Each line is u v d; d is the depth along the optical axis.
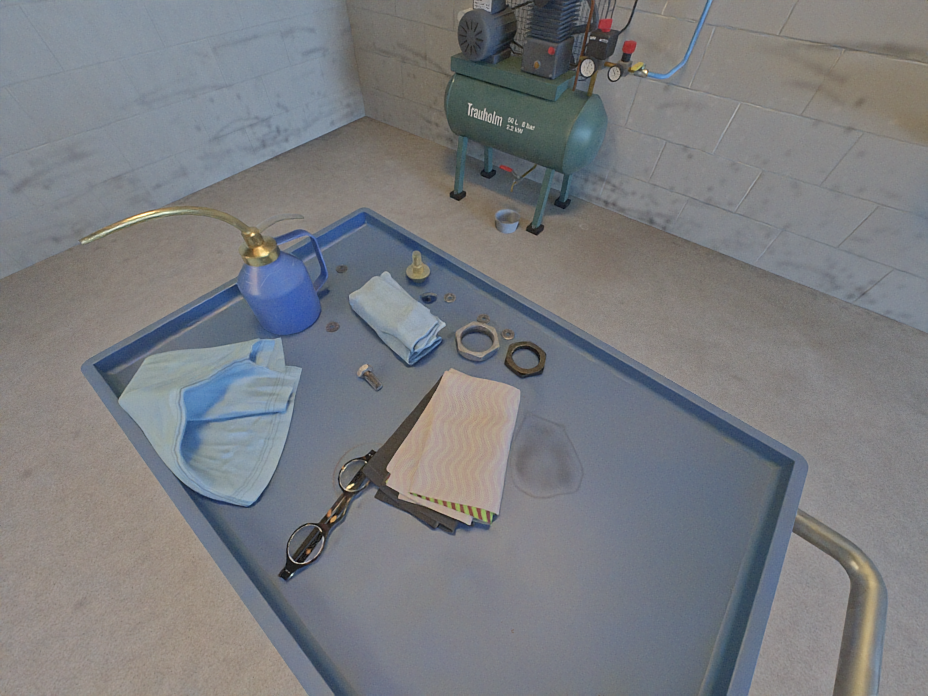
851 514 1.122
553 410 0.420
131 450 1.195
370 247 0.586
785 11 1.256
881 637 0.291
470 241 1.873
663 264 1.797
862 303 1.638
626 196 1.962
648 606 0.312
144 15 1.603
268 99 2.156
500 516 0.352
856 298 1.641
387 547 0.334
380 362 0.455
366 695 0.275
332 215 1.982
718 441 0.402
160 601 0.959
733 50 1.387
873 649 0.285
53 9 1.408
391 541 0.337
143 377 0.413
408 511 0.351
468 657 0.290
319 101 2.403
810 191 1.507
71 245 1.779
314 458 0.381
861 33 1.191
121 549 1.027
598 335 1.522
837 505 1.137
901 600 0.993
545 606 0.310
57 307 1.553
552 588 0.318
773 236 1.681
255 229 0.397
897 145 1.293
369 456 0.375
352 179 2.201
